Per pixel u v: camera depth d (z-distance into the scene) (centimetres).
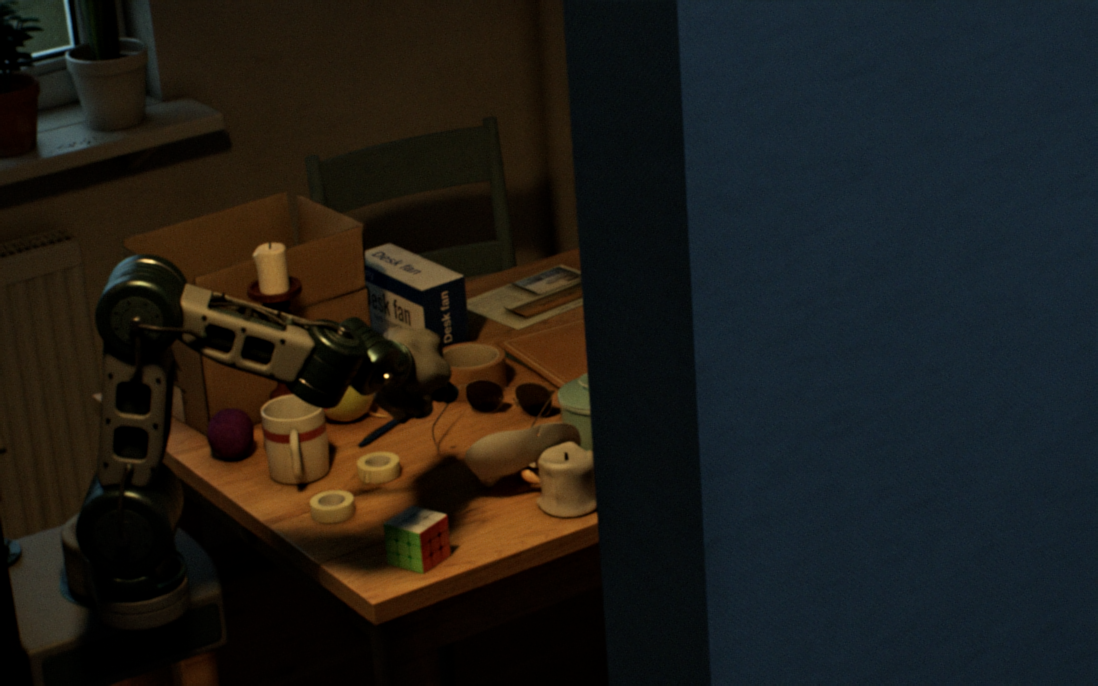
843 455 168.7
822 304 163.7
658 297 160.8
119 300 295.7
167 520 306.0
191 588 328.9
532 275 408.5
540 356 377.9
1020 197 170.5
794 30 155.9
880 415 169.5
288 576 482.5
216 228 374.4
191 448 359.2
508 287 404.7
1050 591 183.9
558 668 446.3
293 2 456.8
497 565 324.8
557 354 378.1
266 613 470.3
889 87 161.4
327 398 301.9
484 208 492.3
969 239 169.1
